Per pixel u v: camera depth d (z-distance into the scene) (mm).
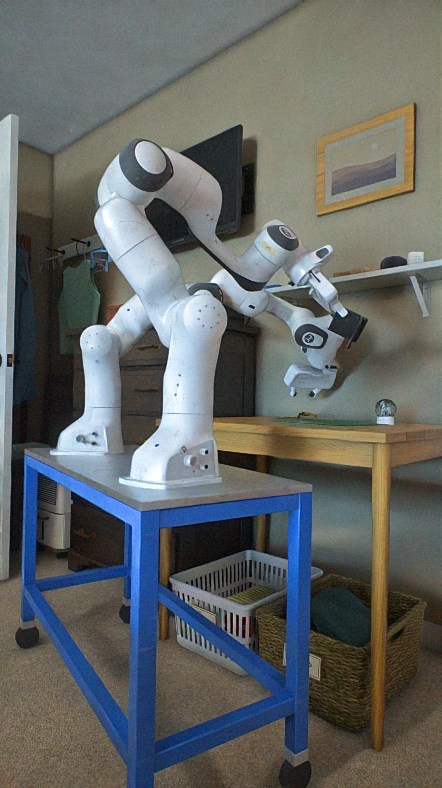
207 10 2075
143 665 821
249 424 1395
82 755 1115
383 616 1145
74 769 1073
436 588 1631
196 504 875
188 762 1100
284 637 1323
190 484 972
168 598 1492
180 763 1097
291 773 1005
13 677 1418
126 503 868
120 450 1514
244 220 2211
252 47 2197
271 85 2123
